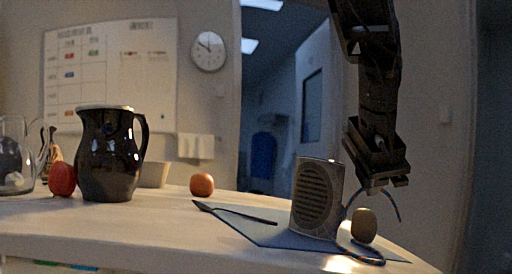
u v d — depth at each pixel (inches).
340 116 62.13
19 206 18.41
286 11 95.37
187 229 12.85
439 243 30.11
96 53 78.73
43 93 87.40
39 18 80.36
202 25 67.93
